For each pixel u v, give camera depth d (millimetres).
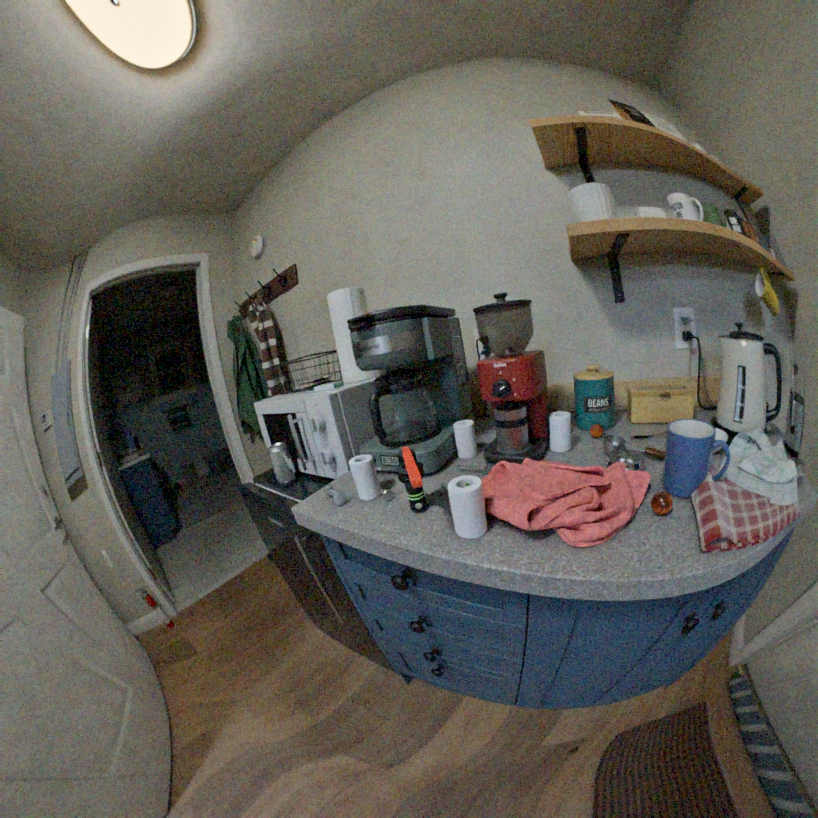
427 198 773
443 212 767
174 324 2958
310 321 1184
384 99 676
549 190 601
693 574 162
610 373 556
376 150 787
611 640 276
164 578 1064
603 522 275
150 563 896
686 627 170
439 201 760
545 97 444
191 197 896
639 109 236
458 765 211
